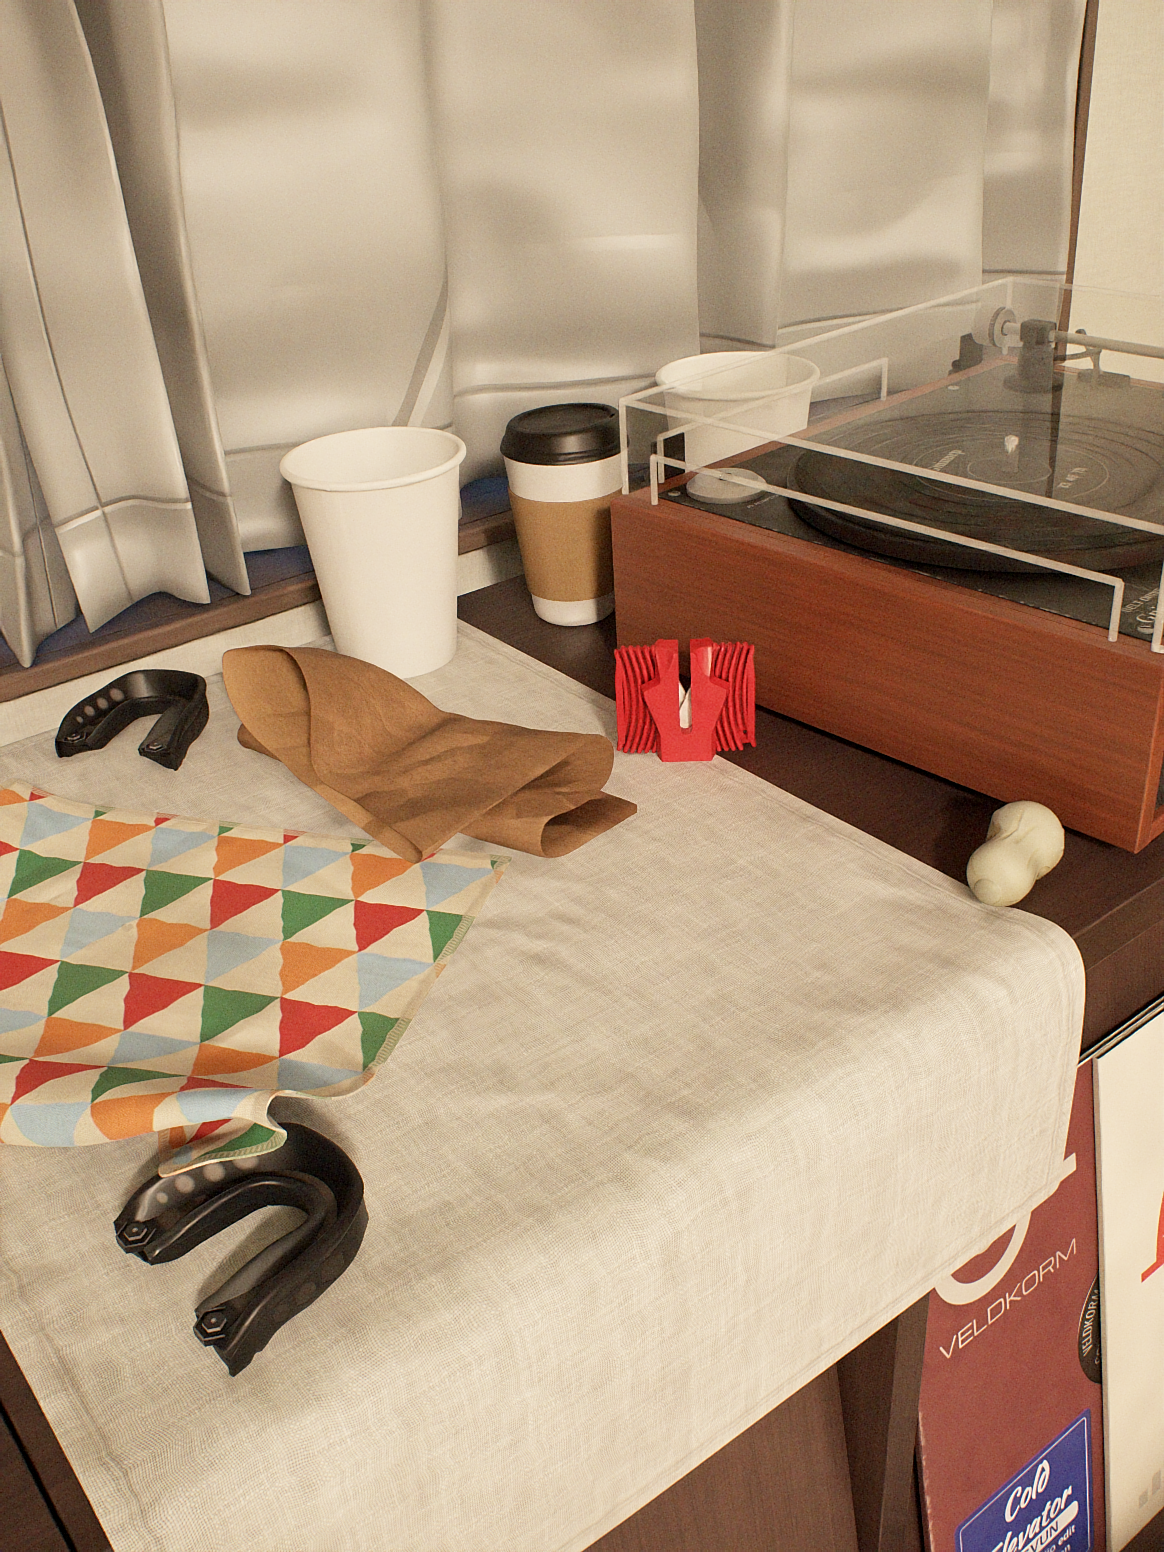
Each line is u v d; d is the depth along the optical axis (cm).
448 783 59.6
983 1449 66.5
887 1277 50.8
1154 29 111.0
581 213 84.4
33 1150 45.4
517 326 87.6
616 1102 45.9
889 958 51.2
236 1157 41.3
